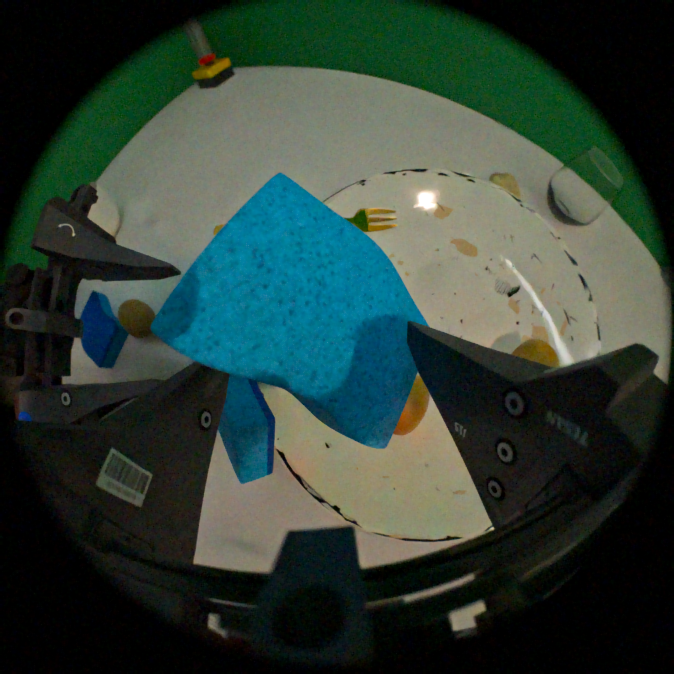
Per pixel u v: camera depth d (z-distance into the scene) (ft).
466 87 0.798
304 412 0.570
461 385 0.213
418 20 0.528
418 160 0.843
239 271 0.202
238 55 1.054
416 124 0.890
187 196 0.899
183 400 0.208
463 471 0.548
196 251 0.835
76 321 0.277
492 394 0.170
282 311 0.227
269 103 0.998
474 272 0.676
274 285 0.222
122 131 1.007
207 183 0.901
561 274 0.563
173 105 1.149
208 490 0.674
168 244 0.857
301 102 0.976
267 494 0.664
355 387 0.279
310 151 0.886
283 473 0.675
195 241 0.844
